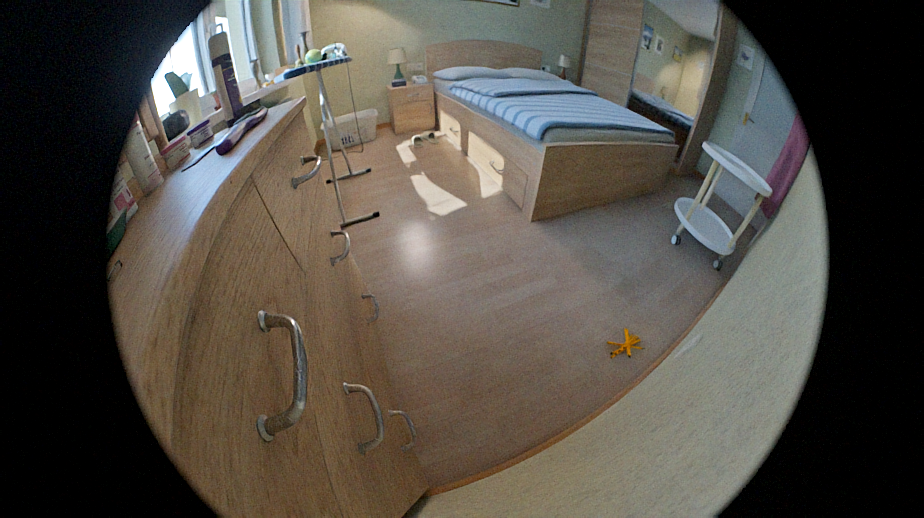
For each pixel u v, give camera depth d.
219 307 0.114
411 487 0.352
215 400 0.078
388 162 1.849
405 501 0.279
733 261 1.164
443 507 0.325
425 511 0.321
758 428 0.057
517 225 1.324
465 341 0.881
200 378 0.073
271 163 0.250
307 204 0.395
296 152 0.362
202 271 0.103
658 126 1.403
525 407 0.710
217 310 0.111
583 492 0.172
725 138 1.610
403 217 1.361
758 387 0.093
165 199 0.130
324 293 0.380
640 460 0.165
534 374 0.790
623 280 1.070
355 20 1.516
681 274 1.090
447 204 1.445
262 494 0.067
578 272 1.106
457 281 1.068
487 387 0.762
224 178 0.133
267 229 0.221
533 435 0.642
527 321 0.937
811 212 0.159
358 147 2.120
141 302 0.050
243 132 0.222
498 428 0.664
